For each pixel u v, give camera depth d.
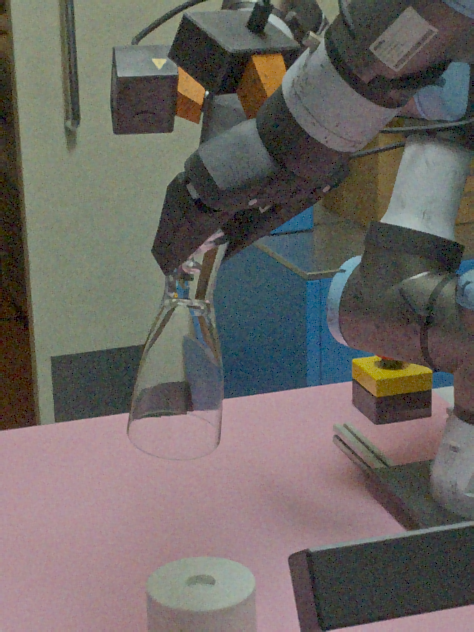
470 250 2.319
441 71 0.751
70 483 1.370
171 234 0.849
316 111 0.776
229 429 1.493
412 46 0.733
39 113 2.637
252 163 0.800
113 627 1.107
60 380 2.807
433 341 1.221
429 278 1.246
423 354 1.240
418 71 0.748
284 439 1.464
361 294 1.272
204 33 0.819
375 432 1.476
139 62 0.997
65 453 1.441
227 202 0.802
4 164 4.227
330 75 0.763
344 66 0.756
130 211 2.757
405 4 0.721
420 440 1.453
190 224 0.816
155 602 1.042
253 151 0.803
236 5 1.049
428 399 1.506
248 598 1.047
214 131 0.945
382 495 1.328
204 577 1.078
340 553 0.461
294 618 1.114
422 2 0.716
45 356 2.783
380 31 0.735
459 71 1.051
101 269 2.771
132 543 1.245
